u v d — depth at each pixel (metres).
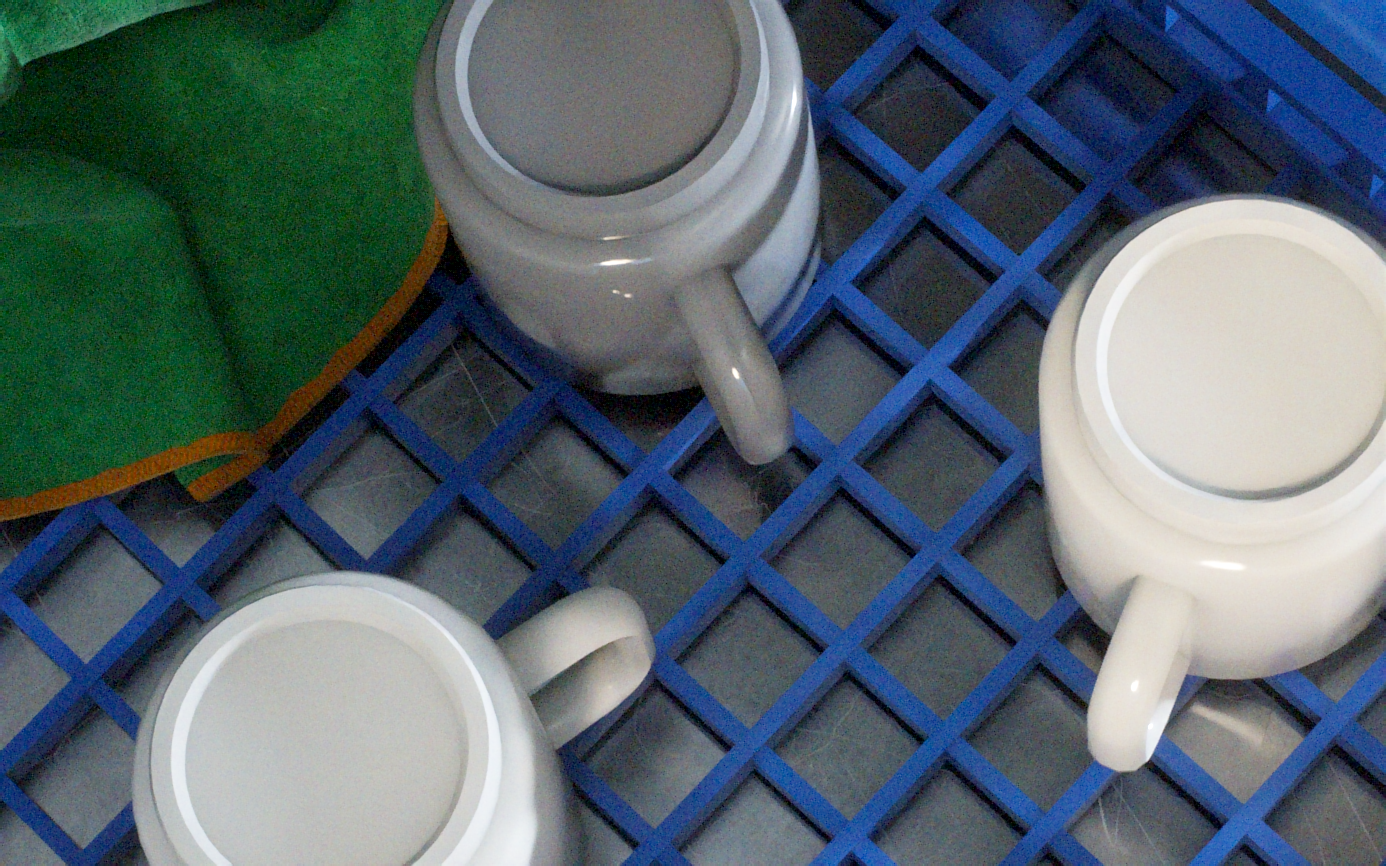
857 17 0.933
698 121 0.817
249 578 0.905
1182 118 0.905
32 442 0.902
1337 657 0.875
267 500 0.895
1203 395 0.788
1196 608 0.811
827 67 0.929
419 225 0.902
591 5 0.827
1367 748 0.855
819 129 0.912
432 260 0.898
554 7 0.828
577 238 0.820
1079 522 0.810
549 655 0.812
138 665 0.901
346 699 0.786
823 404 0.904
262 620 0.790
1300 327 0.791
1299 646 0.841
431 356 0.910
